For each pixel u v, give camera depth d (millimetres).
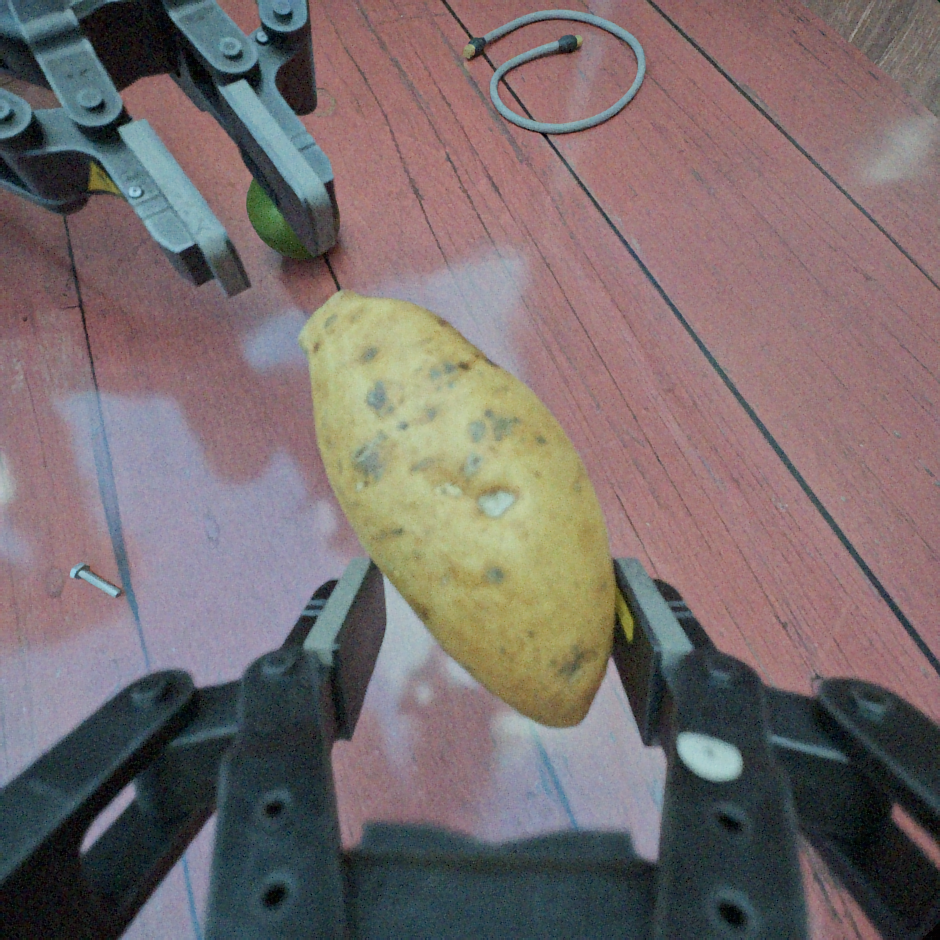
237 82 120
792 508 345
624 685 104
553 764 286
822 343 398
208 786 77
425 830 56
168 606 318
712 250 434
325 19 563
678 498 347
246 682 78
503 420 94
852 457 360
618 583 108
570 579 92
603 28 555
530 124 486
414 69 529
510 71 528
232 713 78
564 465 97
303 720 70
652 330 401
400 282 419
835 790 69
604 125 496
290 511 343
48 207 126
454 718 295
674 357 392
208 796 77
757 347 396
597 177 468
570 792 280
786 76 527
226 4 574
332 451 104
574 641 95
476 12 569
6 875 51
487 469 91
